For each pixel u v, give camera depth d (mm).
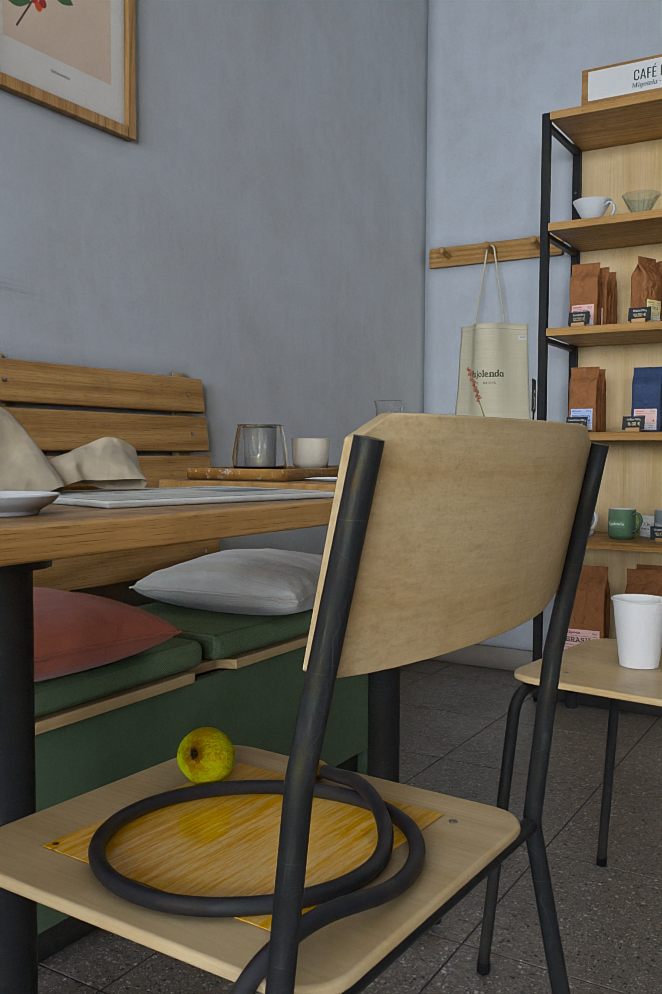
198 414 2335
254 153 2501
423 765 2312
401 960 1428
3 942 964
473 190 3319
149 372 2176
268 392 2594
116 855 769
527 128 3206
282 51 2597
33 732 982
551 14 3145
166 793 871
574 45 3109
